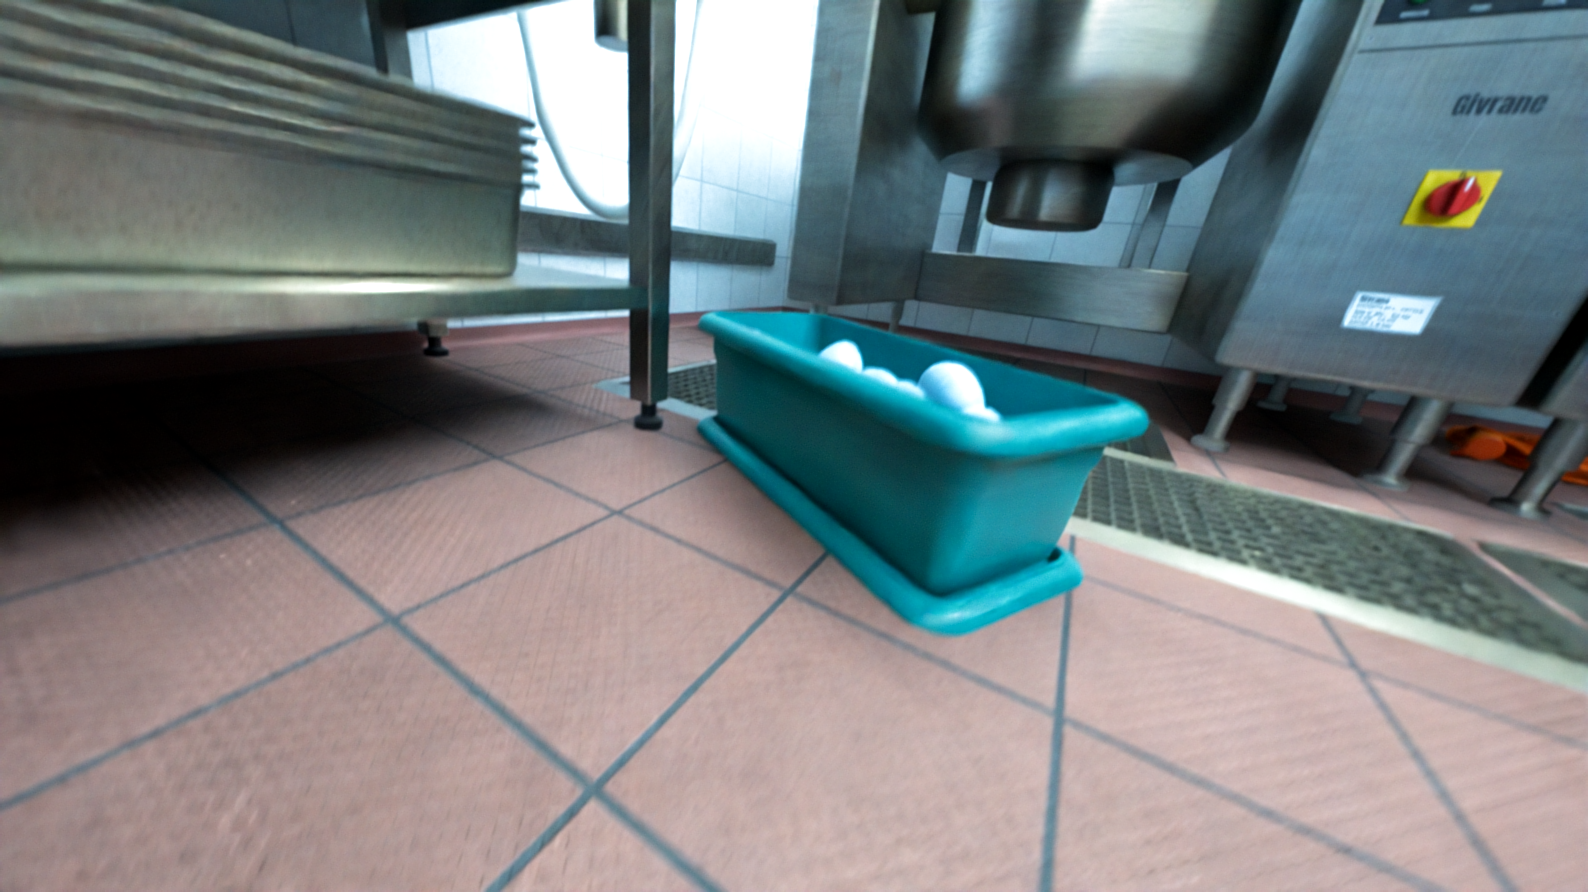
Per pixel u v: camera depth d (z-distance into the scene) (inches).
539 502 20.01
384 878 8.24
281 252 15.70
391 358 37.62
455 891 8.17
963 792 10.56
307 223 15.96
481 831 9.02
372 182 16.96
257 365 32.57
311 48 31.16
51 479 18.17
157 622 12.65
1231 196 44.19
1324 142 28.69
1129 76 32.26
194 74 12.82
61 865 7.99
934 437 13.42
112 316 11.68
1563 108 24.48
